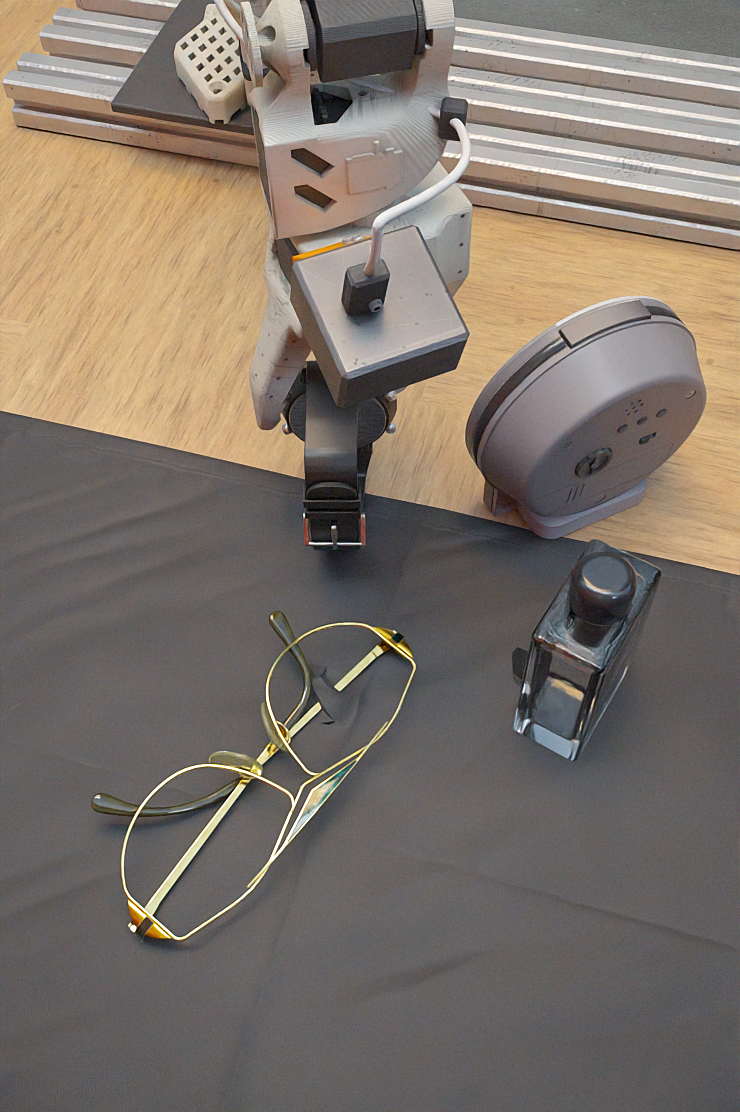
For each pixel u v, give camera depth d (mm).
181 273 592
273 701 452
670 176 587
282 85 358
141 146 648
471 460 519
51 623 475
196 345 563
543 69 643
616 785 429
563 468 446
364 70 356
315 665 456
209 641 468
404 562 487
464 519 499
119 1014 387
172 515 504
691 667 456
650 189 576
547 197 600
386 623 471
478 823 422
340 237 397
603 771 432
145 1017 387
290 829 422
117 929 403
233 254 599
